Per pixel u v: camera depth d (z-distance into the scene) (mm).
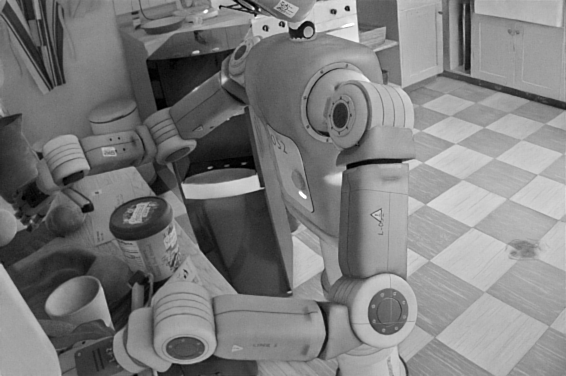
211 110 734
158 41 2158
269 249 1678
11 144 829
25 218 590
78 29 2289
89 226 811
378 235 498
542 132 3168
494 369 1498
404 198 532
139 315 369
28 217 589
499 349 1579
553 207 2380
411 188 2570
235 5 2863
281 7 528
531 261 2012
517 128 3231
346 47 614
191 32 1630
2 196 842
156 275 681
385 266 494
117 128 2317
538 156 2870
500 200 2452
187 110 736
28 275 656
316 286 1873
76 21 2269
